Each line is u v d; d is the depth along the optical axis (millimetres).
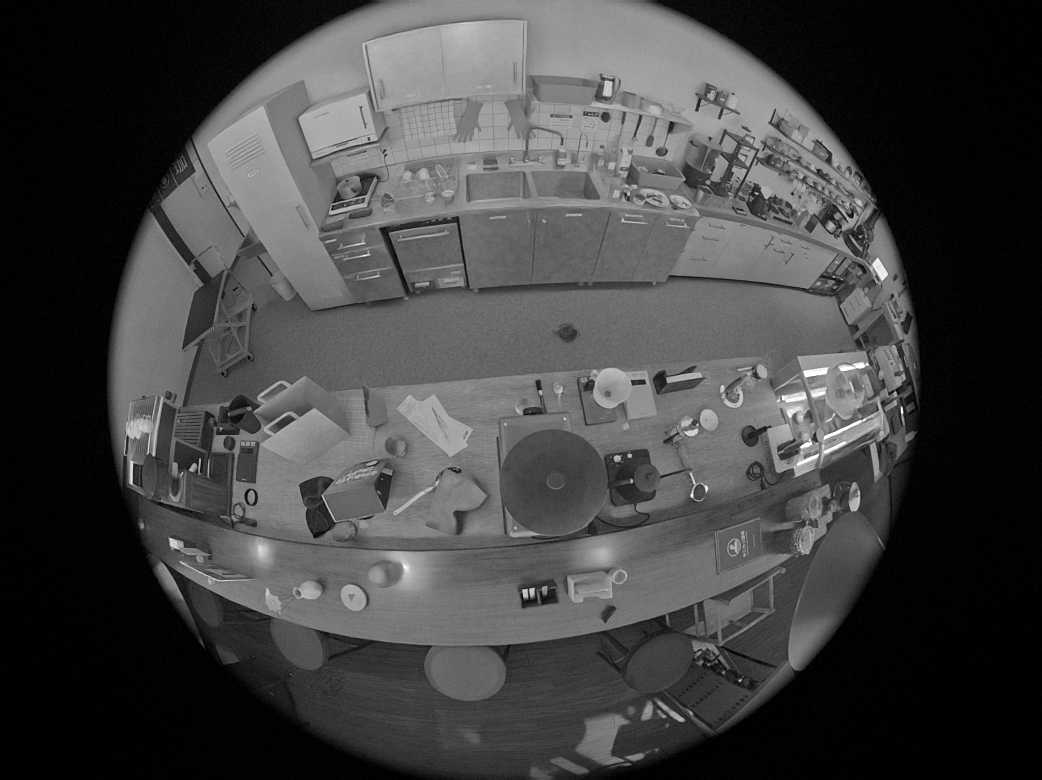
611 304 2479
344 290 2240
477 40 924
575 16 891
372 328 2380
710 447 1123
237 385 2171
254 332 2395
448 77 1123
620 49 1099
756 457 1098
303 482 1050
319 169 1545
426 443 1134
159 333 1647
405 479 1078
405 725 1163
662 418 1175
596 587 724
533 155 1891
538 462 565
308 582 721
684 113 1487
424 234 1920
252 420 1075
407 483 1073
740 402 1191
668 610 750
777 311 2541
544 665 1439
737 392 1164
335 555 815
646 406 1164
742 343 2362
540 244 2025
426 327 2378
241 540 793
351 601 744
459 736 1153
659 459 1109
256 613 1411
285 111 975
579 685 1363
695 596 761
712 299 2547
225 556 754
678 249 2090
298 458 1031
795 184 1687
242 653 1185
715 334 2389
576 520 526
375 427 1154
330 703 1159
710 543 831
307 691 1172
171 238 1543
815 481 883
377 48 854
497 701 1315
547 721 1233
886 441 1037
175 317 1878
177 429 1070
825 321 2547
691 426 1013
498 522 1025
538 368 2241
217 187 1411
